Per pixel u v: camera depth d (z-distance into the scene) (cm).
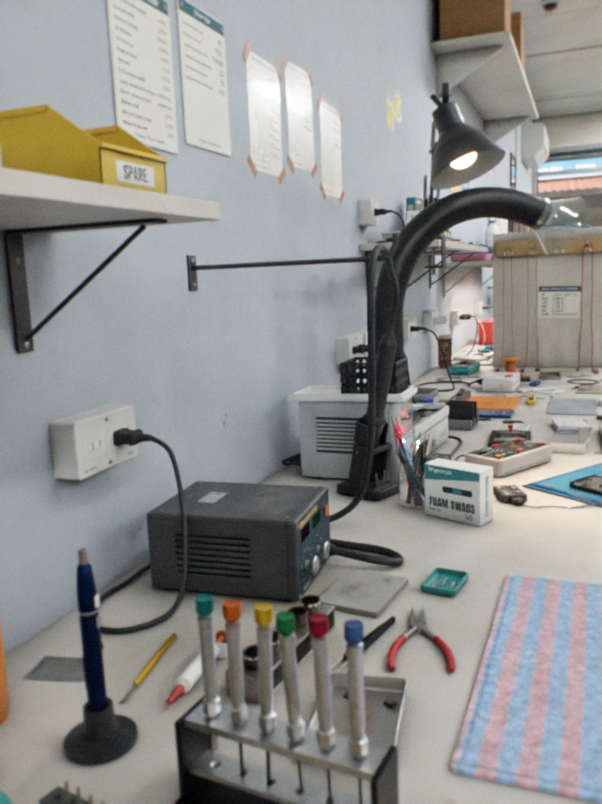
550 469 140.6
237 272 129.9
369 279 101.5
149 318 104.0
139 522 102.6
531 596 85.9
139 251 101.4
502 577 92.6
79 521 90.4
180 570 91.6
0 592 78.3
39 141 63.2
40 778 58.5
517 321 283.4
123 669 74.5
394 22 229.9
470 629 79.6
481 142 128.1
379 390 124.3
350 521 116.0
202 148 117.3
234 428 130.0
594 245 267.5
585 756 57.6
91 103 91.0
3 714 66.1
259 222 138.2
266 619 50.9
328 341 176.6
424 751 59.7
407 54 247.0
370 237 209.1
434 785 55.7
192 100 113.5
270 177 142.6
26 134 63.6
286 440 152.8
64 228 74.6
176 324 110.9
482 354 328.2
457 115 132.7
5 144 64.5
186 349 113.8
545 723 62.0
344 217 186.4
